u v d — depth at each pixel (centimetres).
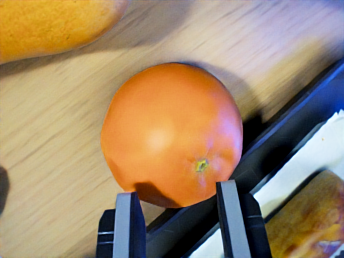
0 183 18.4
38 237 20.7
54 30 11.2
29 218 19.9
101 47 17.6
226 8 19.3
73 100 18.2
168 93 15.5
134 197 14.3
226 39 20.1
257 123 23.6
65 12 10.8
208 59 20.2
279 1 20.4
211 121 15.6
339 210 25.0
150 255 24.3
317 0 21.4
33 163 18.7
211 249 26.3
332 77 21.8
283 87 23.2
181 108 15.3
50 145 18.7
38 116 17.8
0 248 20.0
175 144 15.2
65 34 11.5
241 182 24.7
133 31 17.9
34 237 20.6
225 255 13.6
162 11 18.0
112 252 13.1
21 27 10.8
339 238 25.6
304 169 26.7
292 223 25.6
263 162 24.8
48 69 17.0
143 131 15.3
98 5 11.2
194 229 24.9
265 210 26.9
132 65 18.6
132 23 17.7
